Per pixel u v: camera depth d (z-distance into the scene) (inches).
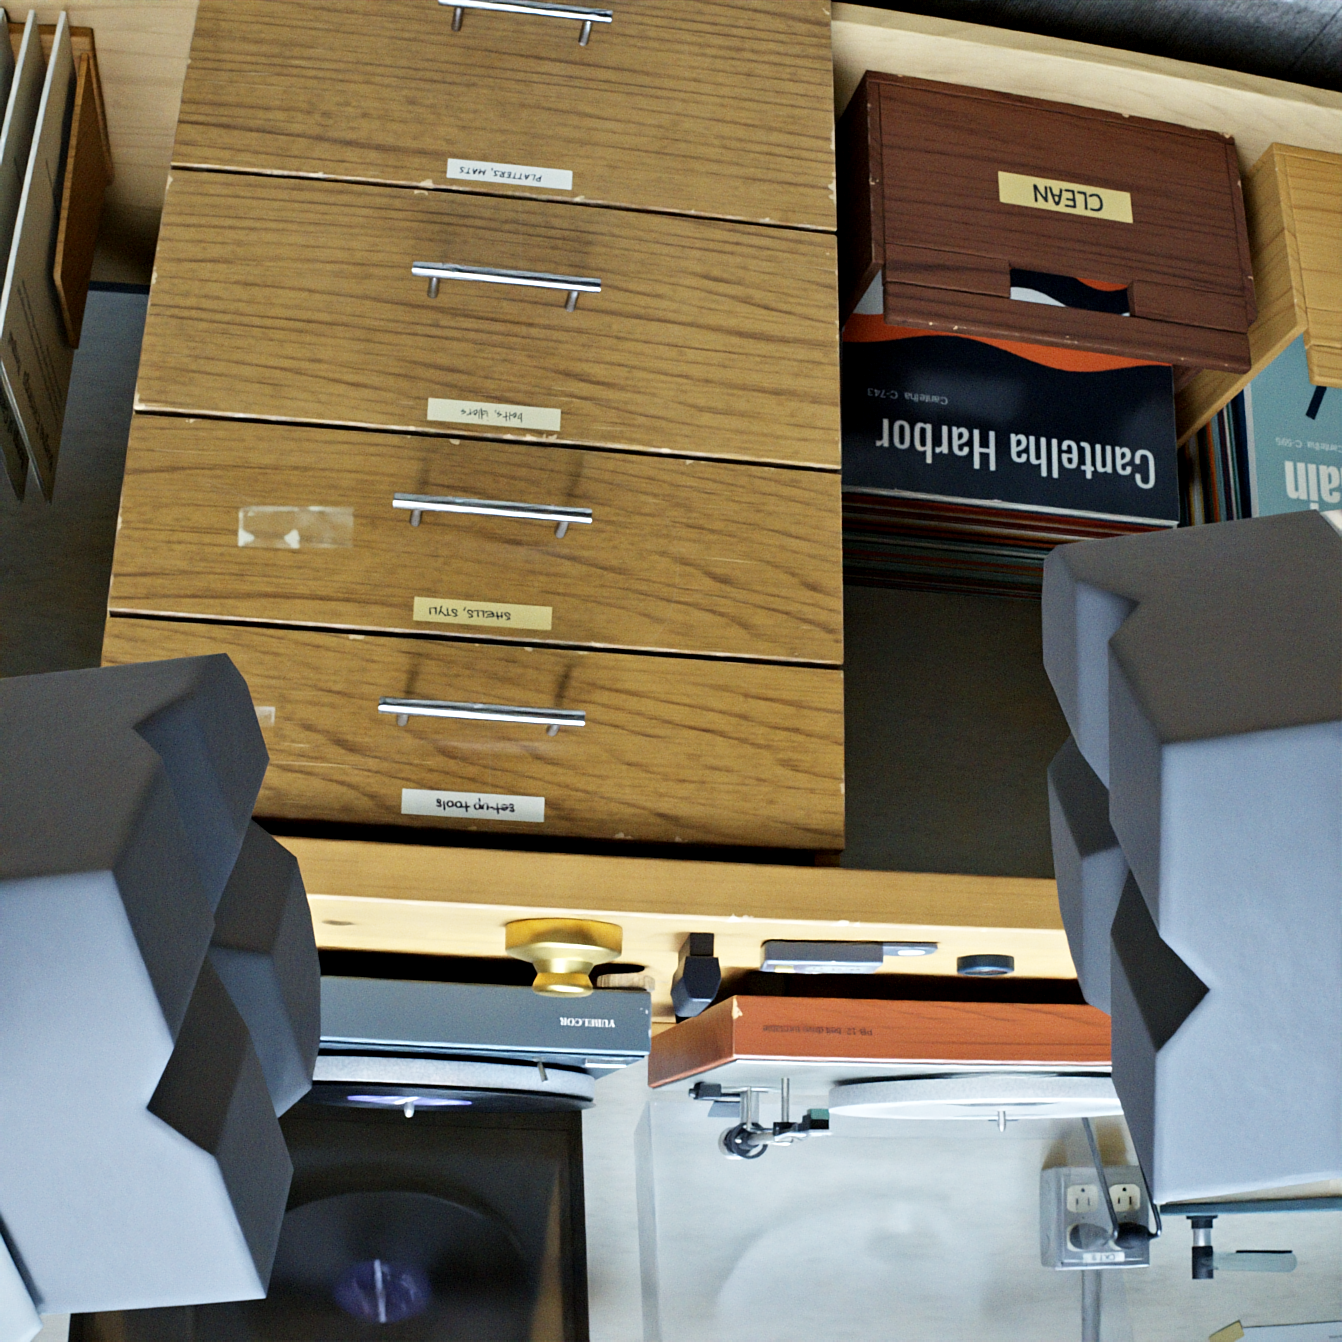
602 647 47.25
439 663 46.16
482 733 45.85
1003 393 61.76
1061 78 58.21
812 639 48.26
